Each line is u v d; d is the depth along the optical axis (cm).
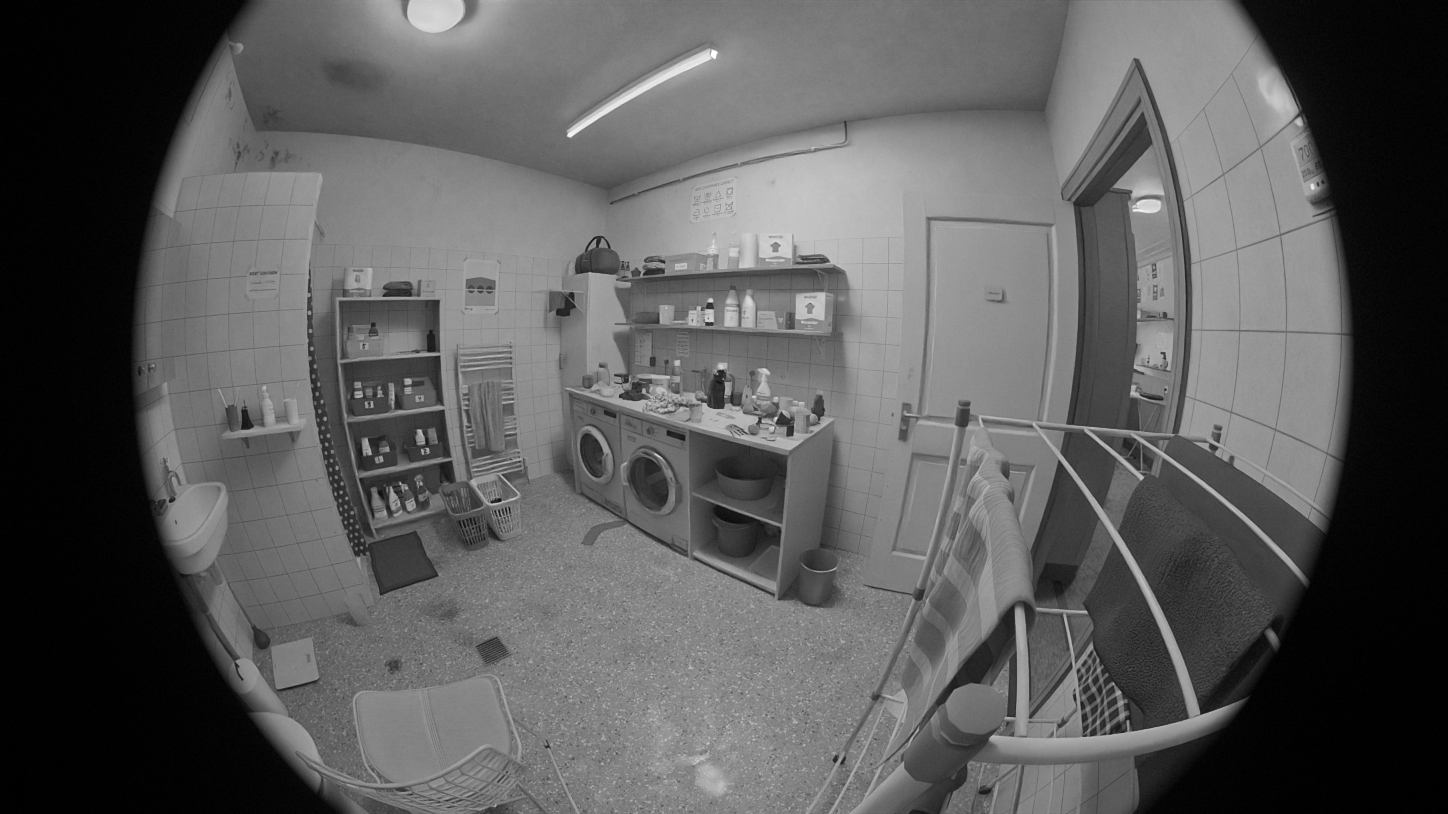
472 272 216.0
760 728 82.8
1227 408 22.0
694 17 102.8
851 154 185.4
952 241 138.5
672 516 199.8
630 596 154.0
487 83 121.4
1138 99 36.5
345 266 130.9
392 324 166.9
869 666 110.0
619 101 156.1
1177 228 36.5
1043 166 126.0
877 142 175.9
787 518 154.5
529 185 243.8
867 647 121.6
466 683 47.7
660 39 115.8
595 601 145.7
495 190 219.6
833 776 59.1
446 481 195.3
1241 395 18.2
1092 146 73.8
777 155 208.4
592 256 271.6
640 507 216.5
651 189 278.0
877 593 159.2
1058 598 118.3
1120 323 117.4
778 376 223.3
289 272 61.8
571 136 188.8
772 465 199.9
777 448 150.9
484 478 204.4
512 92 135.9
